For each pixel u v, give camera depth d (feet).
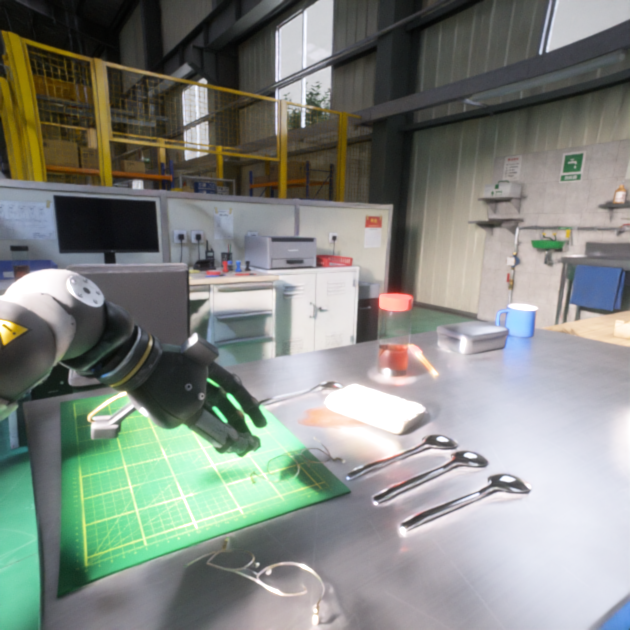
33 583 4.508
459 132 17.248
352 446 2.138
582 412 2.628
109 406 2.512
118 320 1.268
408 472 1.935
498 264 16.237
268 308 8.963
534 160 14.882
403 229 19.757
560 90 13.689
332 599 1.287
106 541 1.483
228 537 1.502
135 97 45.775
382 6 17.806
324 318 10.764
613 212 13.178
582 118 13.767
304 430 2.285
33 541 5.021
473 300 17.355
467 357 3.635
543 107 14.647
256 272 9.299
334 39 22.705
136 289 5.565
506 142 15.742
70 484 1.787
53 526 1.570
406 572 1.391
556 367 3.448
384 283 13.978
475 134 16.698
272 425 2.311
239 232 10.896
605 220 13.354
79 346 1.205
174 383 1.373
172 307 5.819
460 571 1.405
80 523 1.567
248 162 28.323
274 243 9.776
